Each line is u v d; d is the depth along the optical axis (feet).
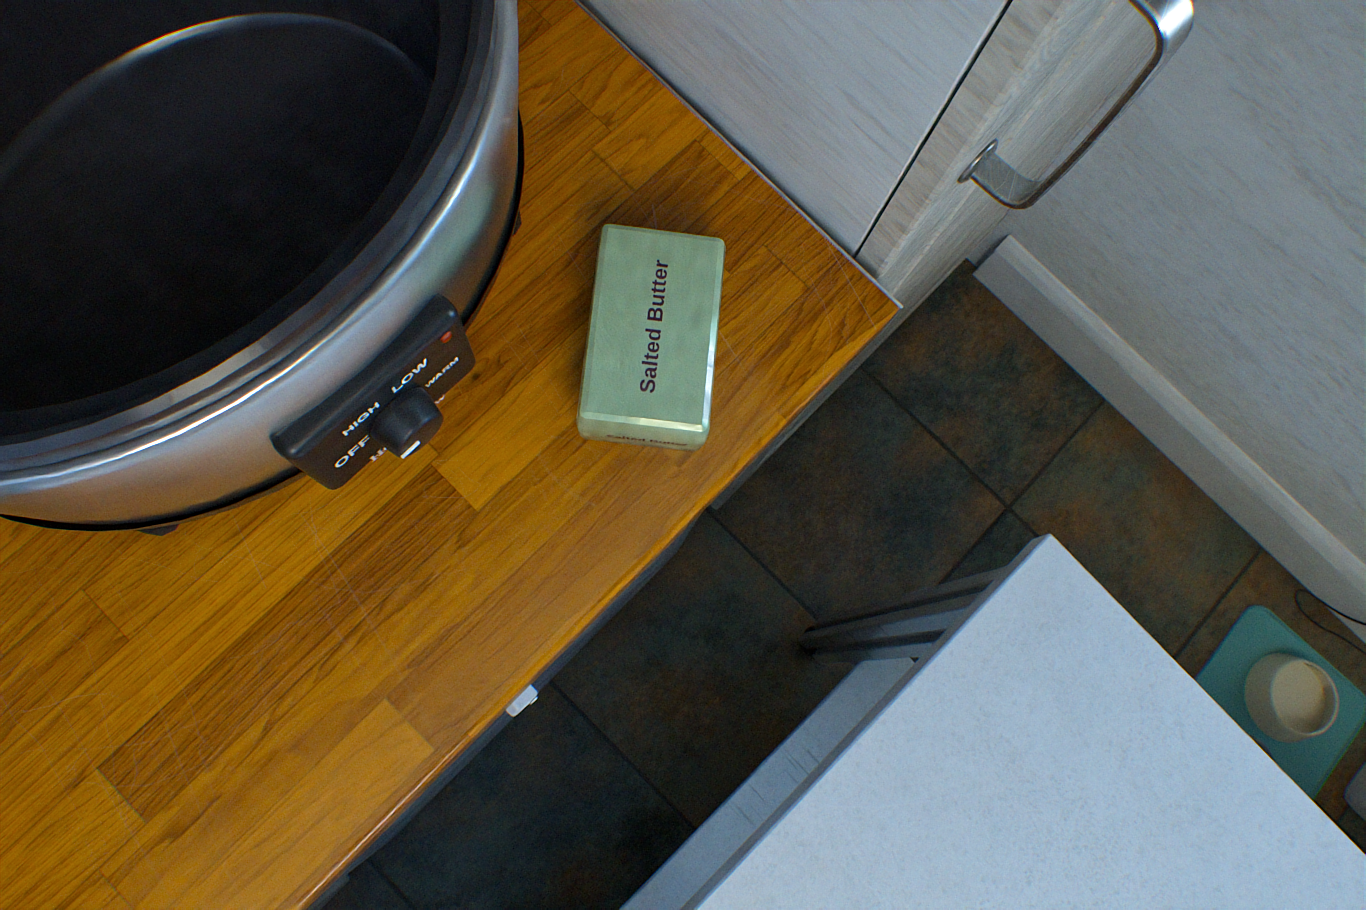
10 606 1.430
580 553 1.527
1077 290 4.556
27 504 1.102
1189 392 4.484
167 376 1.058
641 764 4.328
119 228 1.422
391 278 1.118
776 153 1.667
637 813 4.281
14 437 0.991
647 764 4.331
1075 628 2.160
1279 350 3.894
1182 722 2.137
